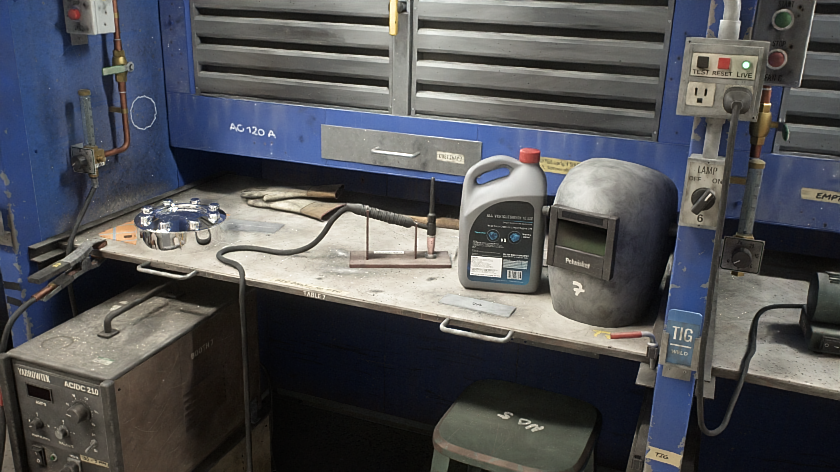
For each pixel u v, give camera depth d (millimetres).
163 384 1689
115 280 2087
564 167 1806
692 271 1218
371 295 1614
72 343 1660
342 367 2810
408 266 1758
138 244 1827
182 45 2090
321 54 1971
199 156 2348
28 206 1779
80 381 1558
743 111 1027
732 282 1734
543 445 1650
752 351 1393
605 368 2434
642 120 1728
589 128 1778
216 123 2125
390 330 2686
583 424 1725
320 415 2832
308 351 2845
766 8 1262
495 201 1574
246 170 2595
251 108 2070
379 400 2794
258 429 2074
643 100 1717
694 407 1649
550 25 1742
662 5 1680
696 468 1499
